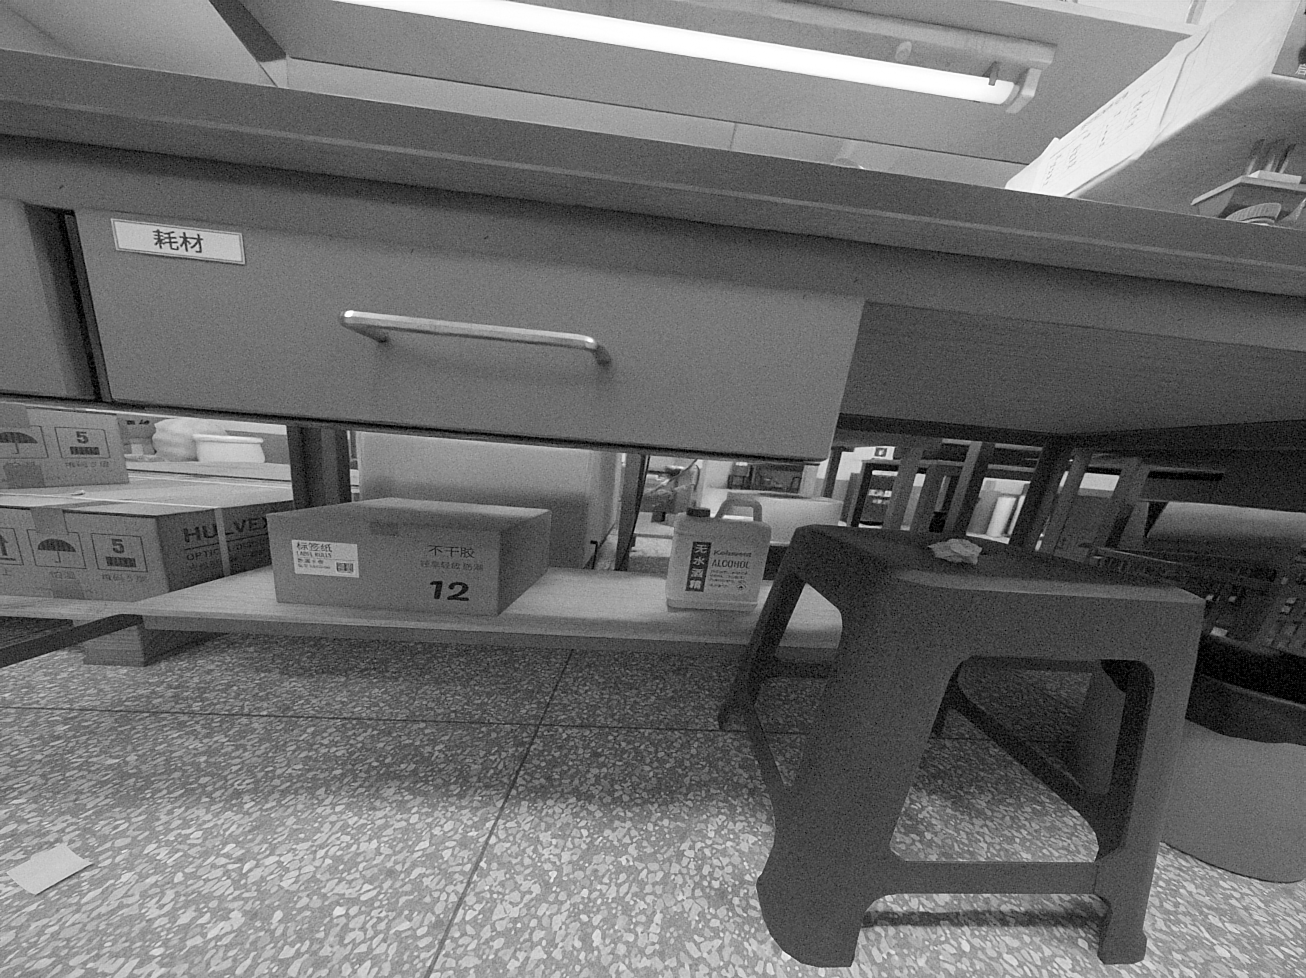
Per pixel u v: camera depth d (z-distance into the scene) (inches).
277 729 22.43
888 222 8.34
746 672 23.87
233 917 13.74
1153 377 17.50
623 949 13.74
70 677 25.37
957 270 9.33
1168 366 15.90
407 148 7.40
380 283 8.37
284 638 32.16
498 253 8.76
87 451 34.79
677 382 9.18
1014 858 18.29
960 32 23.63
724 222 8.80
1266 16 17.15
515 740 23.08
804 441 9.68
